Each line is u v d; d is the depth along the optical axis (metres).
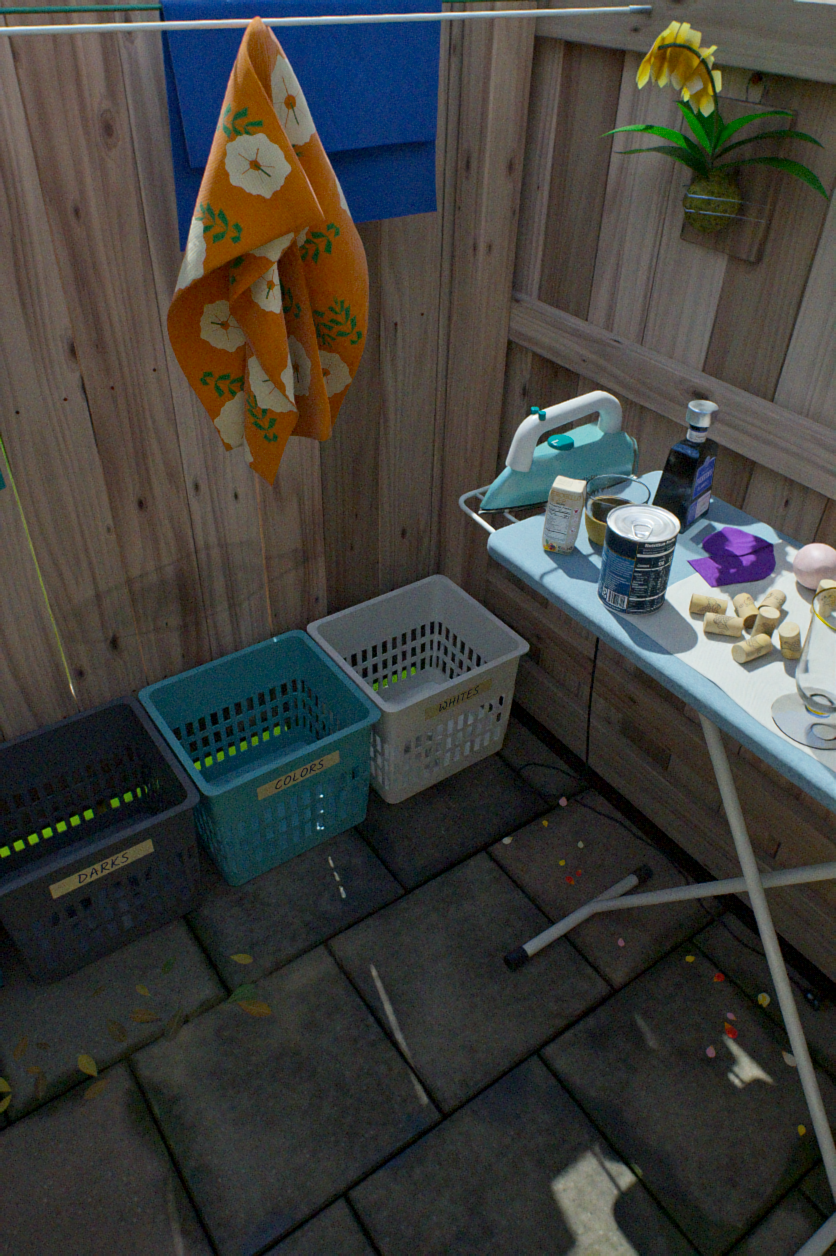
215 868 1.887
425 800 2.045
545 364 1.827
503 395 1.971
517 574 1.253
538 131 1.630
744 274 1.389
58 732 1.757
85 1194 1.405
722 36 1.249
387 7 1.311
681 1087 1.557
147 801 1.965
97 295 1.412
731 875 1.853
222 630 1.925
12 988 1.668
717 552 1.263
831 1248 1.373
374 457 1.918
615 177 1.526
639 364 1.574
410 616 2.184
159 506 1.675
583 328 1.660
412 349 1.825
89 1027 1.614
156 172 1.369
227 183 1.043
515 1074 1.567
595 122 1.521
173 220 1.421
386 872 1.890
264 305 1.142
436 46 1.382
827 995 1.716
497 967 1.725
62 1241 1.355
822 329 1.316
